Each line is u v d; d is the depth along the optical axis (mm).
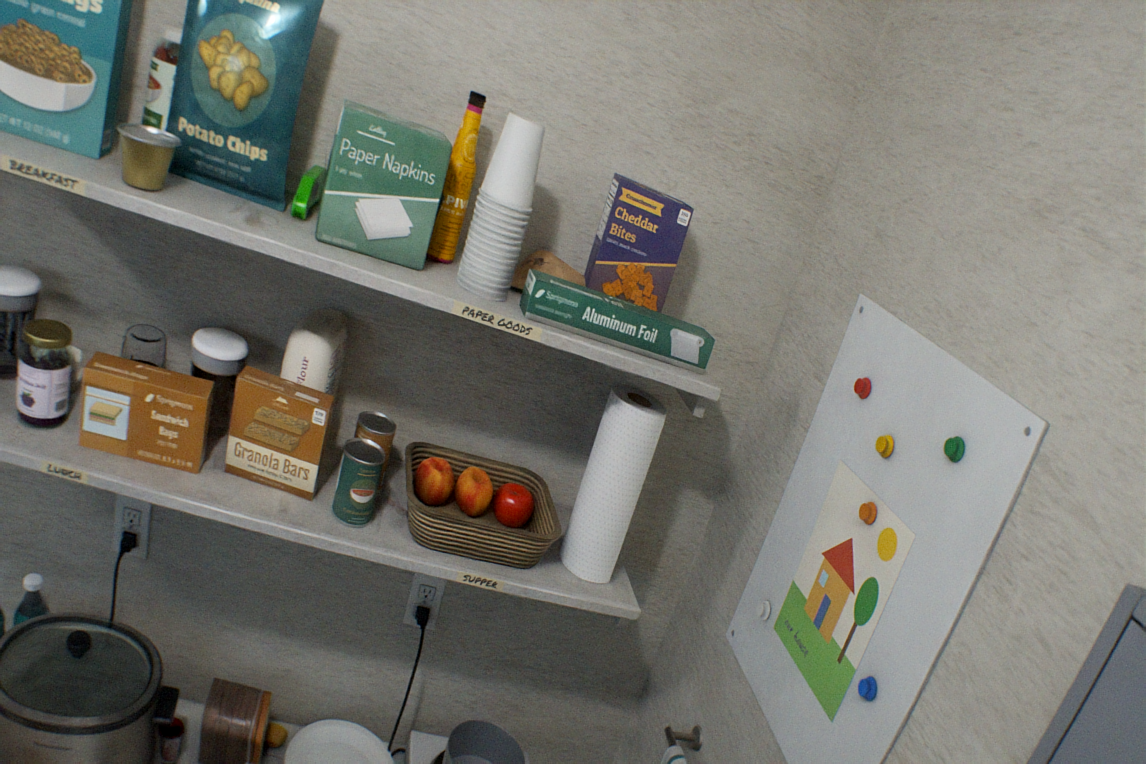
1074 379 816
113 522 1317
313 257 979
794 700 1180
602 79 1255
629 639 1662
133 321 1210
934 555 965
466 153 1135
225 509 1071
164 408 1061
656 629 1669
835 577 1151
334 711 1562
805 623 1197
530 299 1088
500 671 1616
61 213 1126
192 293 1219
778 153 1364
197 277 1213
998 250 968
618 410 1232
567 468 1486
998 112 1008
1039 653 787
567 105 1257
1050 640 777
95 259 1162
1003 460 886
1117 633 668
